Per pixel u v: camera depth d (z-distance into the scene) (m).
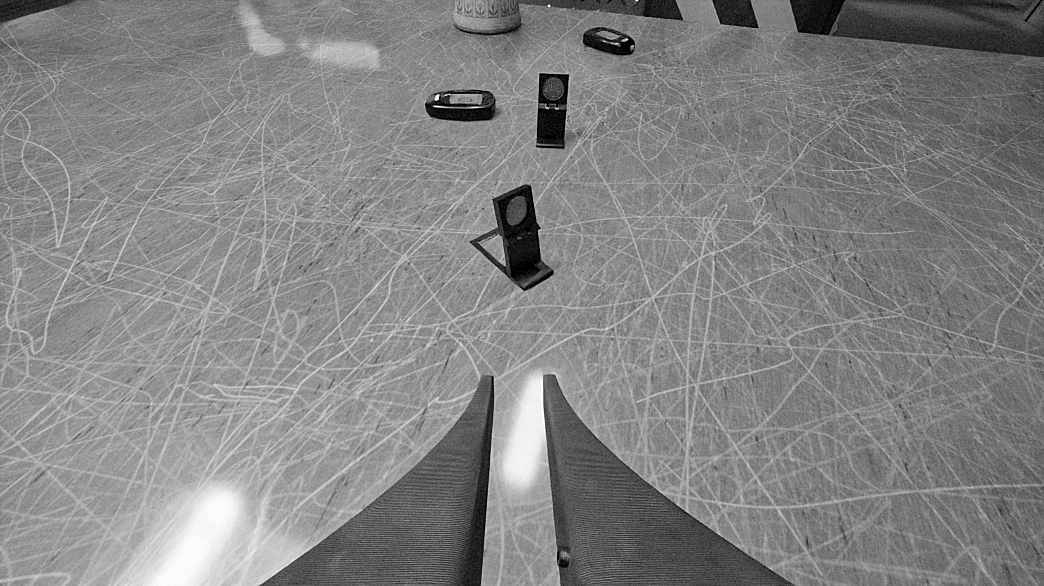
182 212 0.414
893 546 0.233
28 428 0.271
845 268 0.374
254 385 0.292
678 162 0.483
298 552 0.228
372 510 0.076
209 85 0.599
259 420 0.276
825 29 1.073
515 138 0.514
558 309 0.340
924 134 0.532
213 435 0.269
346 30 0.750
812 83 0.627
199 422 0.275
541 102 0.486
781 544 0.233
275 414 0.279
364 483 0.251
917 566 0.227
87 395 0.286
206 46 0.694
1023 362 0.312
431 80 0.619
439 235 0.396
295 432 0.271
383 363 0.305
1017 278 0.368
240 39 0.716
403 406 0.283
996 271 0.374
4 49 0.676
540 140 0.503
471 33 0.748
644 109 0.567
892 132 0.534
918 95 0.605
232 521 0.237
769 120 0.551
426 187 0.446
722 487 0.252
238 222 0.405
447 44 0.712
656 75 0.639
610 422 0.278
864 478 0.256
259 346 0.313
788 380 0.300
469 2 0.718
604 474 0.085
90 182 0.445
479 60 0.669
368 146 0.498
